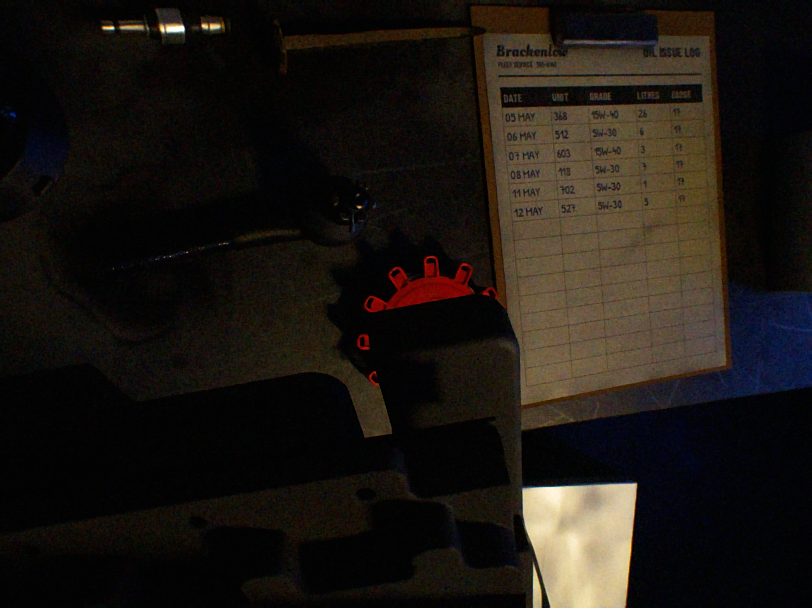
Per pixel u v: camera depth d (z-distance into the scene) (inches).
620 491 17.37
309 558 2.61
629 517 17.53
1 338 12.79
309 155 14.49
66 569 2.56
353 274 15.00
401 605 2.66
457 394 3.07
